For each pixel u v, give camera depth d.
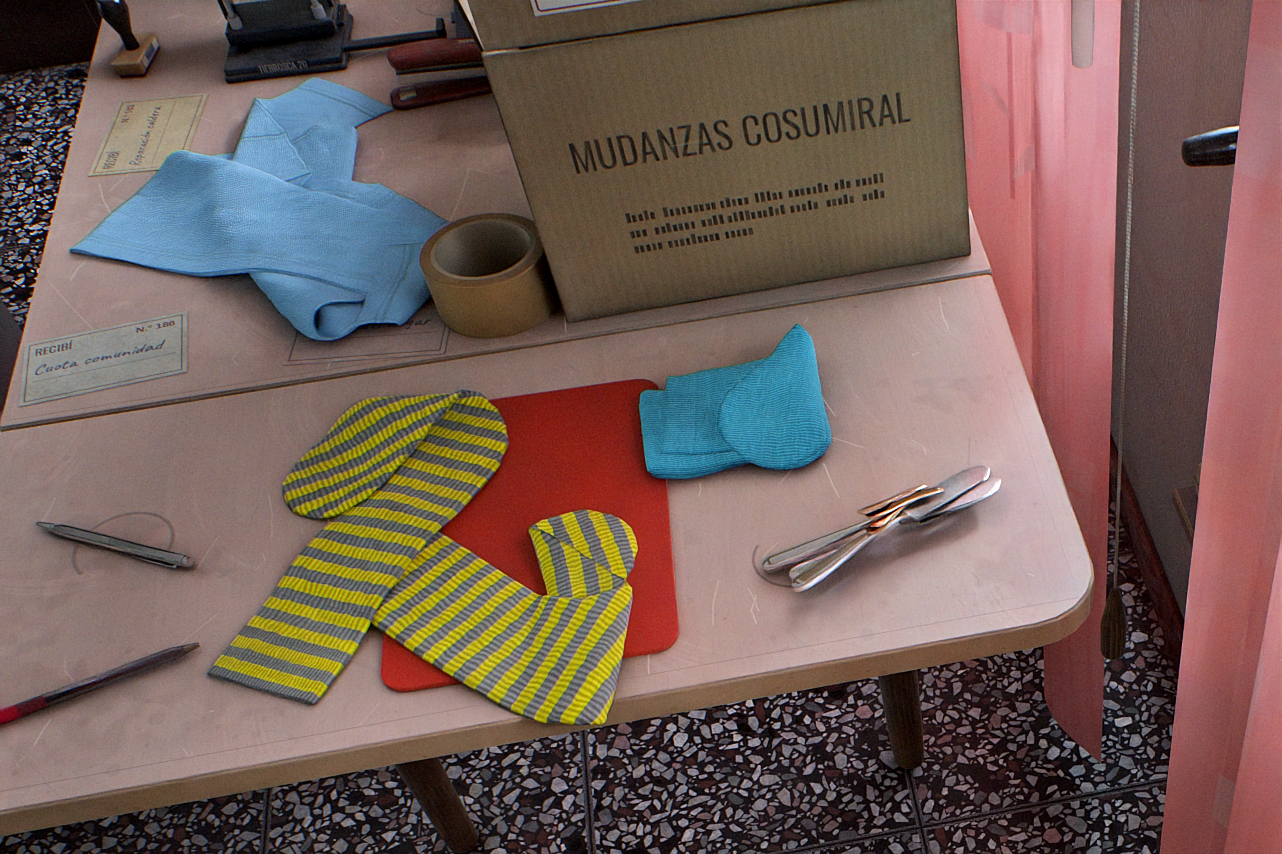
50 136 2.832
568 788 1.908
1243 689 1.130
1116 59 1.130
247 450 1.161
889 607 1.045
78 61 2.980
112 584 1.084
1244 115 0.793
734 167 1.159
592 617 1.012
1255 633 1.076
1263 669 0.813
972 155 1.521
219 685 1.026
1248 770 0.875
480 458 1.133
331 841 1.874
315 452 1.149
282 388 1.202
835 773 1.907
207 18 1.546
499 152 1.385
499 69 1.062
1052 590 1.049
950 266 1.262
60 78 2.952
